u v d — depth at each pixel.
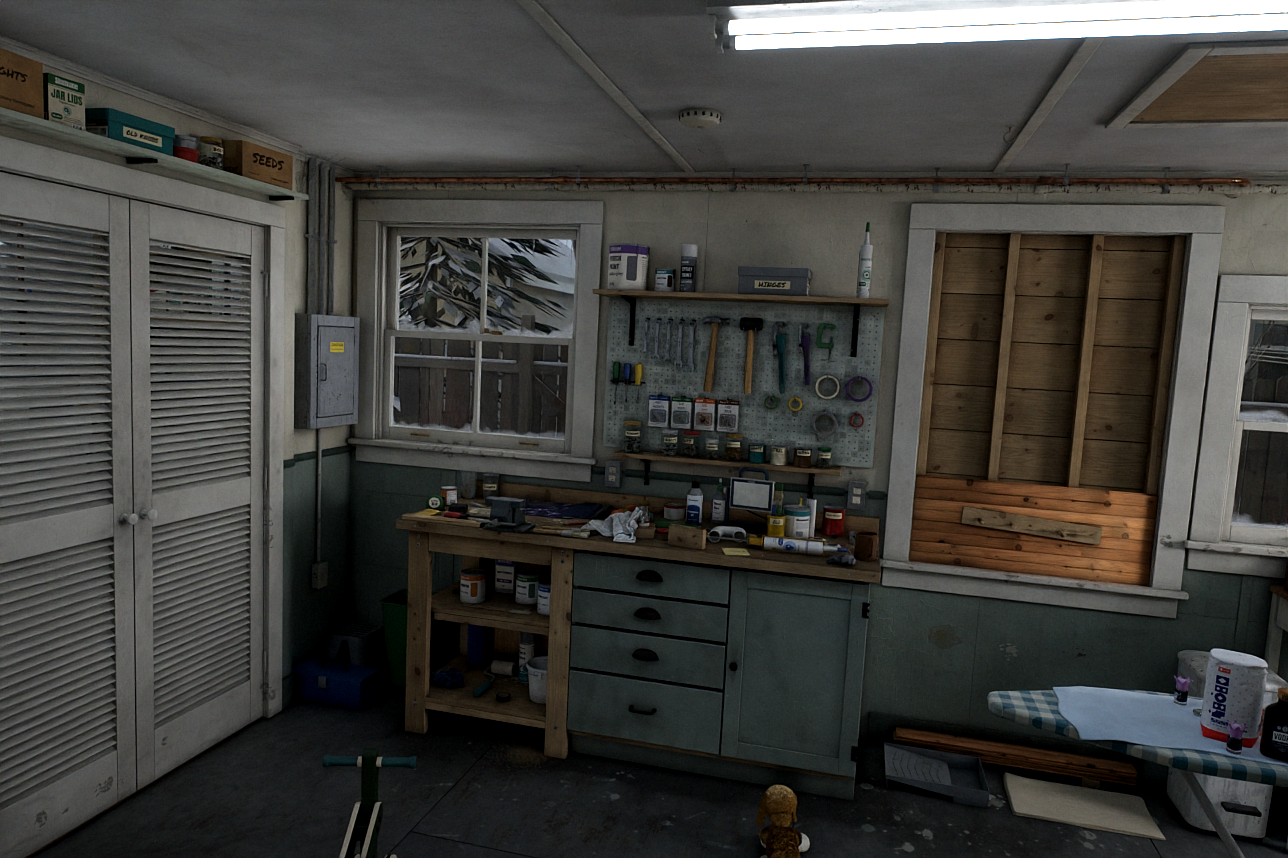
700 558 3.080
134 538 2.855
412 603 3.450
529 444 3.909
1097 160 3.048
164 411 2.960
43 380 2.512
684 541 3.146
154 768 3.012
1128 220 3.199
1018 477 3.452
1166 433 3.248
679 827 2.910
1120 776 3.292
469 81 2.477
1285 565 3.172
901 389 3.457
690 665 3.177
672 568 3.162
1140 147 2.839
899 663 3.575
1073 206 3.241
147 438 2.876
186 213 2.968
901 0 1.656
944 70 2.178
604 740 3.367
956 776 3.354
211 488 3.179
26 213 2.410
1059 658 3.415
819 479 3.591
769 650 3.103
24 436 2.461
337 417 3.868
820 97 2.462
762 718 3.132
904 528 3.502
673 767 3.304
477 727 3.578
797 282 3.337
